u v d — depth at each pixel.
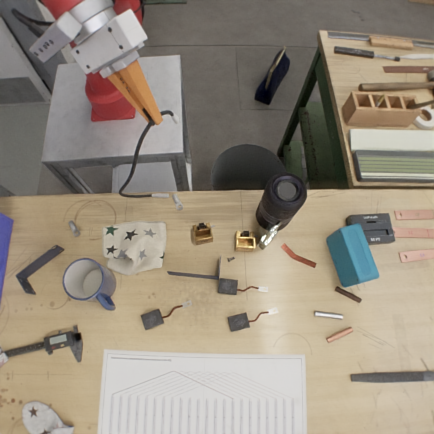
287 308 0.661
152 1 2.118
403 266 0.695
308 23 2.099
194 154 1.733
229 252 0.697
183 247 0.698
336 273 0.687
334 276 0.685
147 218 0.717
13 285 0.661
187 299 0.663
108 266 0.671
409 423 0.590
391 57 0.957
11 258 0.680
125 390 0.602
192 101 1.848
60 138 0.850
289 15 2.120
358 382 0.616
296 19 2.108
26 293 0.656
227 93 1.873
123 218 0.716
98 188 1.657
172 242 0.701
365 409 0.599
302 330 0.648
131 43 0.372
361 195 0.749
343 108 0.880
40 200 0.725
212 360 0.625
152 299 0.661
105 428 0.578
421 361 0.630
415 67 0.952
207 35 2.030
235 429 0.585
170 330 0.642
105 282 0.587
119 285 0.668
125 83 0.448
